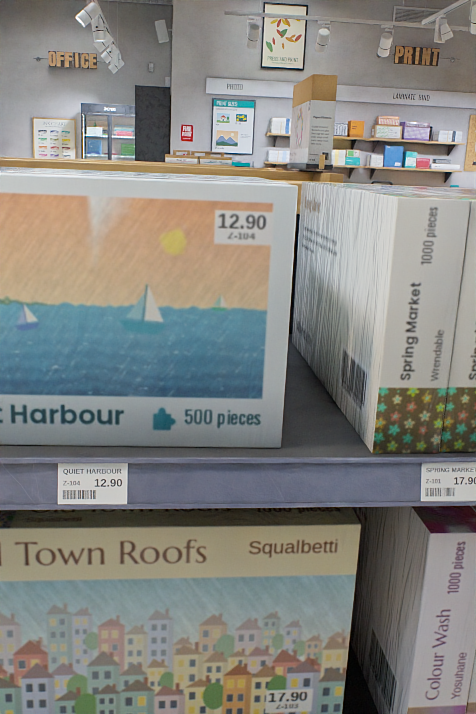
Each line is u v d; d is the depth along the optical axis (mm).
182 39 8496
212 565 547
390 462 496
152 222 473
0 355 489
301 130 2531
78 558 534
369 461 494
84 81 10182
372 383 521
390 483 499
